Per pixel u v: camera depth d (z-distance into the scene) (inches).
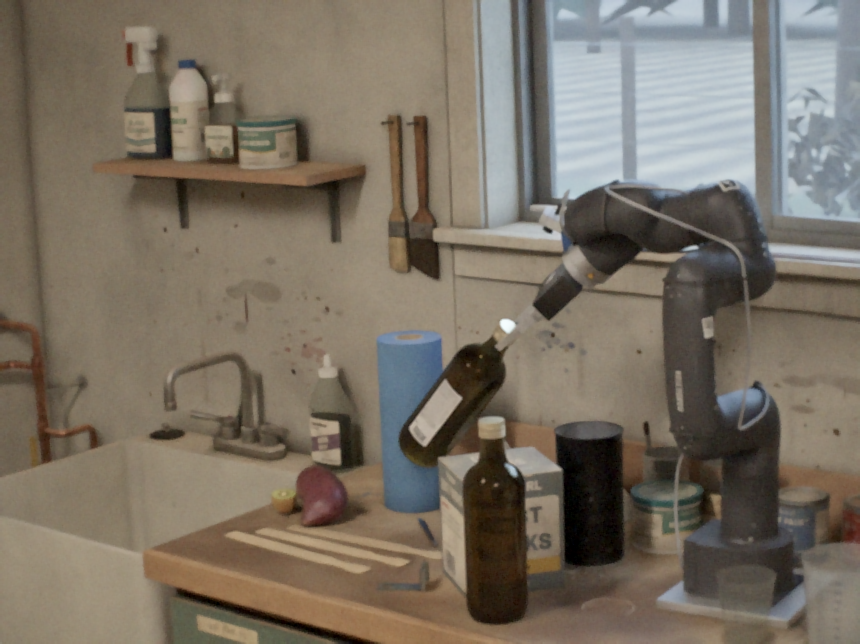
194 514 139.12
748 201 94.71
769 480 96.20
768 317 110.20
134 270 145.52
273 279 135.89
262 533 113.07
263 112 133.45
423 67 123.36
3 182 149.28
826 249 109.69
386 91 125.78
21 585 123.79
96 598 118.60
